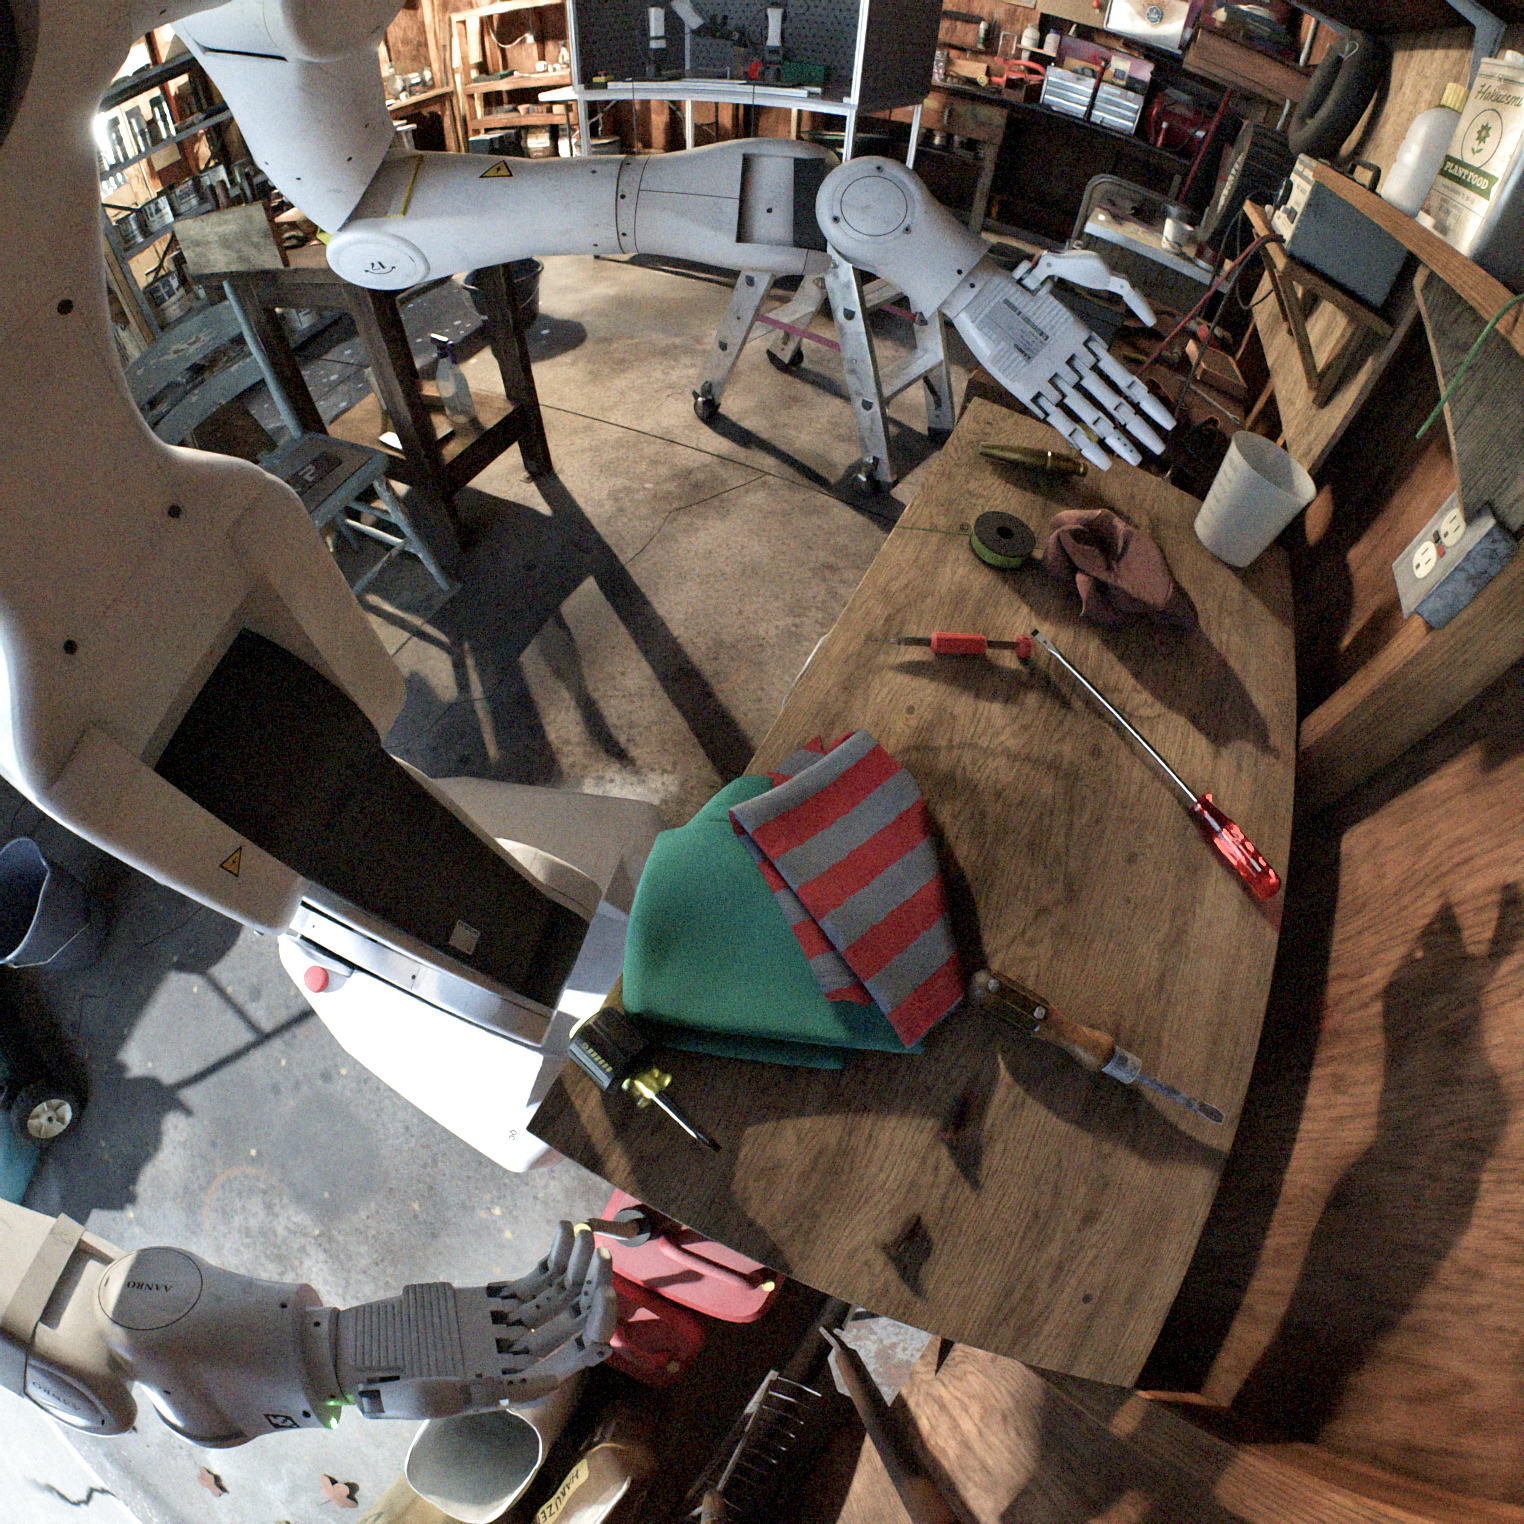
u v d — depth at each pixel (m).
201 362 1.100
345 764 0.382
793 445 1.941
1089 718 0.522
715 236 0.370
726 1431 0.795
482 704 1.470
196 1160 0.936
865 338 1.464
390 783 0.443
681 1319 0.795
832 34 1.974
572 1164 1.032
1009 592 0.584
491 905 0.588
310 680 0.350
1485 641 0.318
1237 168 0.922
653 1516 0.691
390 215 0.333
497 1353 0.225
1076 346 0.392
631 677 1.513
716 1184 0.357
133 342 1.622
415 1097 0.746
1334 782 0.519
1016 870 0.458
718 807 0.468
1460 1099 0.235
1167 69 1.924
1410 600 0.344
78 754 0.192
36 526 0.143
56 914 0.951
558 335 2.298
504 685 1.495
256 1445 0.636
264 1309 0.188
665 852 0.456
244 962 1.153
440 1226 0.953
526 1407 0.207
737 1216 0.348
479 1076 0.765
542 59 3.222
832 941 0.405
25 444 0.125
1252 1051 0.389
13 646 0.151
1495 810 0.301
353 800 0.410
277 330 1.237
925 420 2.048
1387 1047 0.329
